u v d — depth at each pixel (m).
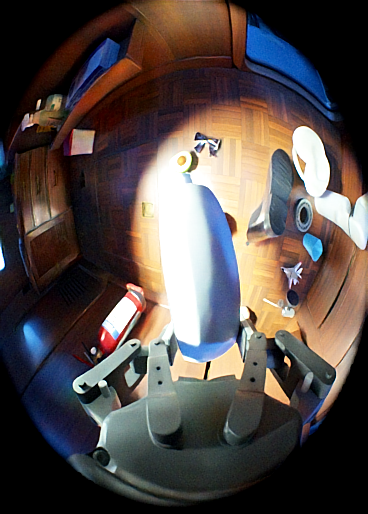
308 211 0.290
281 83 0.152
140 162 0.522
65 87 0.145
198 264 0.081
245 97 0.271
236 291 0.082
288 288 0.436
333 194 0.144
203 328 0.080
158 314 0.640
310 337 0.265
